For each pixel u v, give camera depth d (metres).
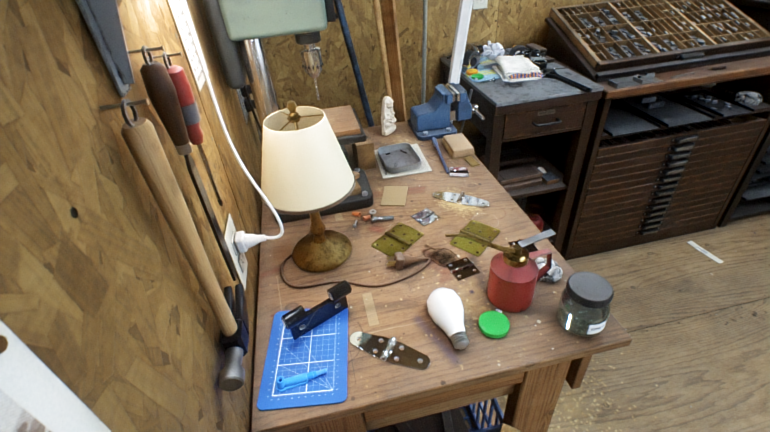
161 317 0.370
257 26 0.734
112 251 0.309
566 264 0.781
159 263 0.386
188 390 0.399
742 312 1.715
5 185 0.217
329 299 0.697
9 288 0.207
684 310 1.743
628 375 1.526
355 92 1.942
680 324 1.689
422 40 1.707
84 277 0.270
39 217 0.238
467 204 0.956
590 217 1.891
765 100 1.776
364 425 0.679
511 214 0.919
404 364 0.630
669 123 1.680
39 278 0.229
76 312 0.255
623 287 1.868
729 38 1.716
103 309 0.284
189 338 0.424
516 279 0.655
